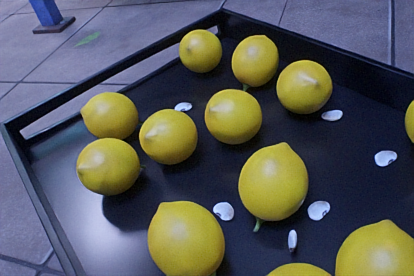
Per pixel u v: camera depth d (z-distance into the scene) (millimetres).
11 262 380
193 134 394
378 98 418
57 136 508
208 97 499
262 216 316
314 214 324
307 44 467
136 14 804
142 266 330
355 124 402
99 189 370
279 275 238
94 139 485
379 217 315
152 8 809
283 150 316
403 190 329
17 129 487
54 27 825
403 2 596
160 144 377
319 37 573
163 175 409
